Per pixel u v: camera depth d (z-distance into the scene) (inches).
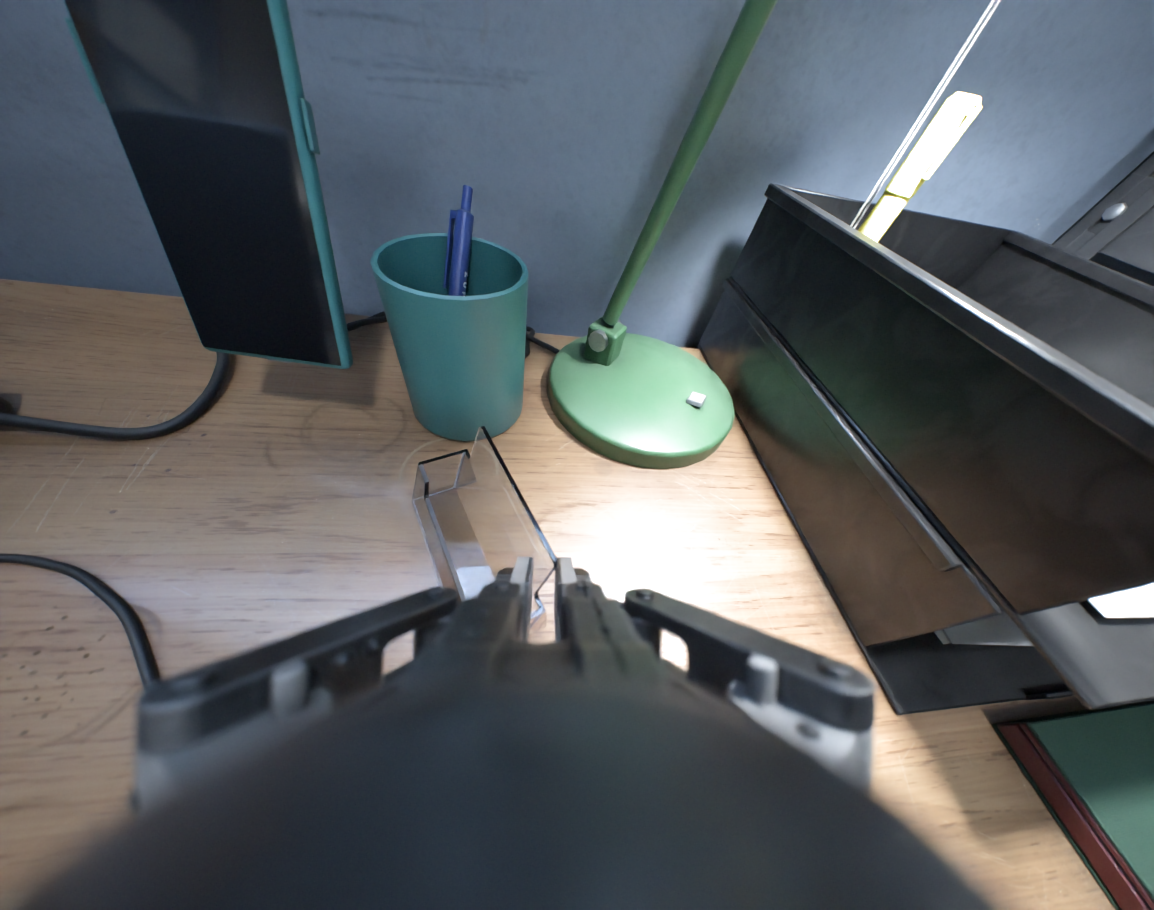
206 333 6.87
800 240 9.26
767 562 8.47
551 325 14.65
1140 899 5.25
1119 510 4.34
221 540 6.80
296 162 5.56
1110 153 11.43
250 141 5.41
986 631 8.03
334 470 8.17
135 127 5.29
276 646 2.69
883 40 9.07
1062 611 5.39
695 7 8.41
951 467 6.01
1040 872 5.61
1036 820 6.04
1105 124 10.82
